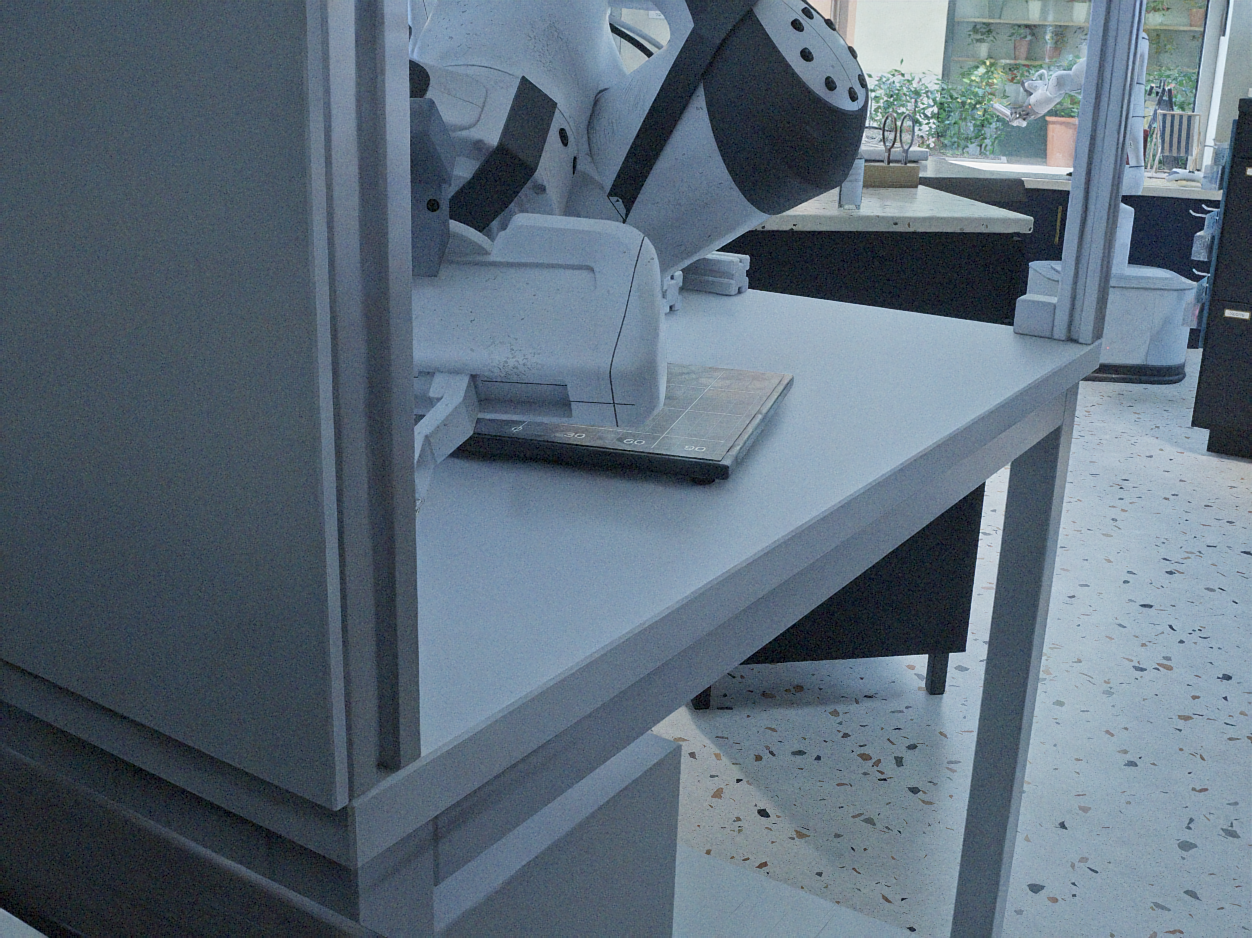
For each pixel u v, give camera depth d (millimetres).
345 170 316
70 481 390
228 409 342
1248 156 3135
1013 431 869
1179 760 1903
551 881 840
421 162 495
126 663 396
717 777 1829
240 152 318
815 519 596
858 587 1976
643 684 511
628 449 635
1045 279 4147
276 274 321
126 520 379
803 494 625
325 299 319
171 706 388
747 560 546
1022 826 1731
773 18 590
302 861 398
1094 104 924
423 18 1026
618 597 504
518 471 645
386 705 373
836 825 1723
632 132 622
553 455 640
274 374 330
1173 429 3609
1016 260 1865
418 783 387
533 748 435
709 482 634
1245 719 2027
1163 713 2040
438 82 555
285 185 312
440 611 486
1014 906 1566
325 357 323
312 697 351
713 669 560
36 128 359
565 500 607
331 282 321
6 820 96
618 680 474
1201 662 2216
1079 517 2898
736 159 598
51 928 86
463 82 560
